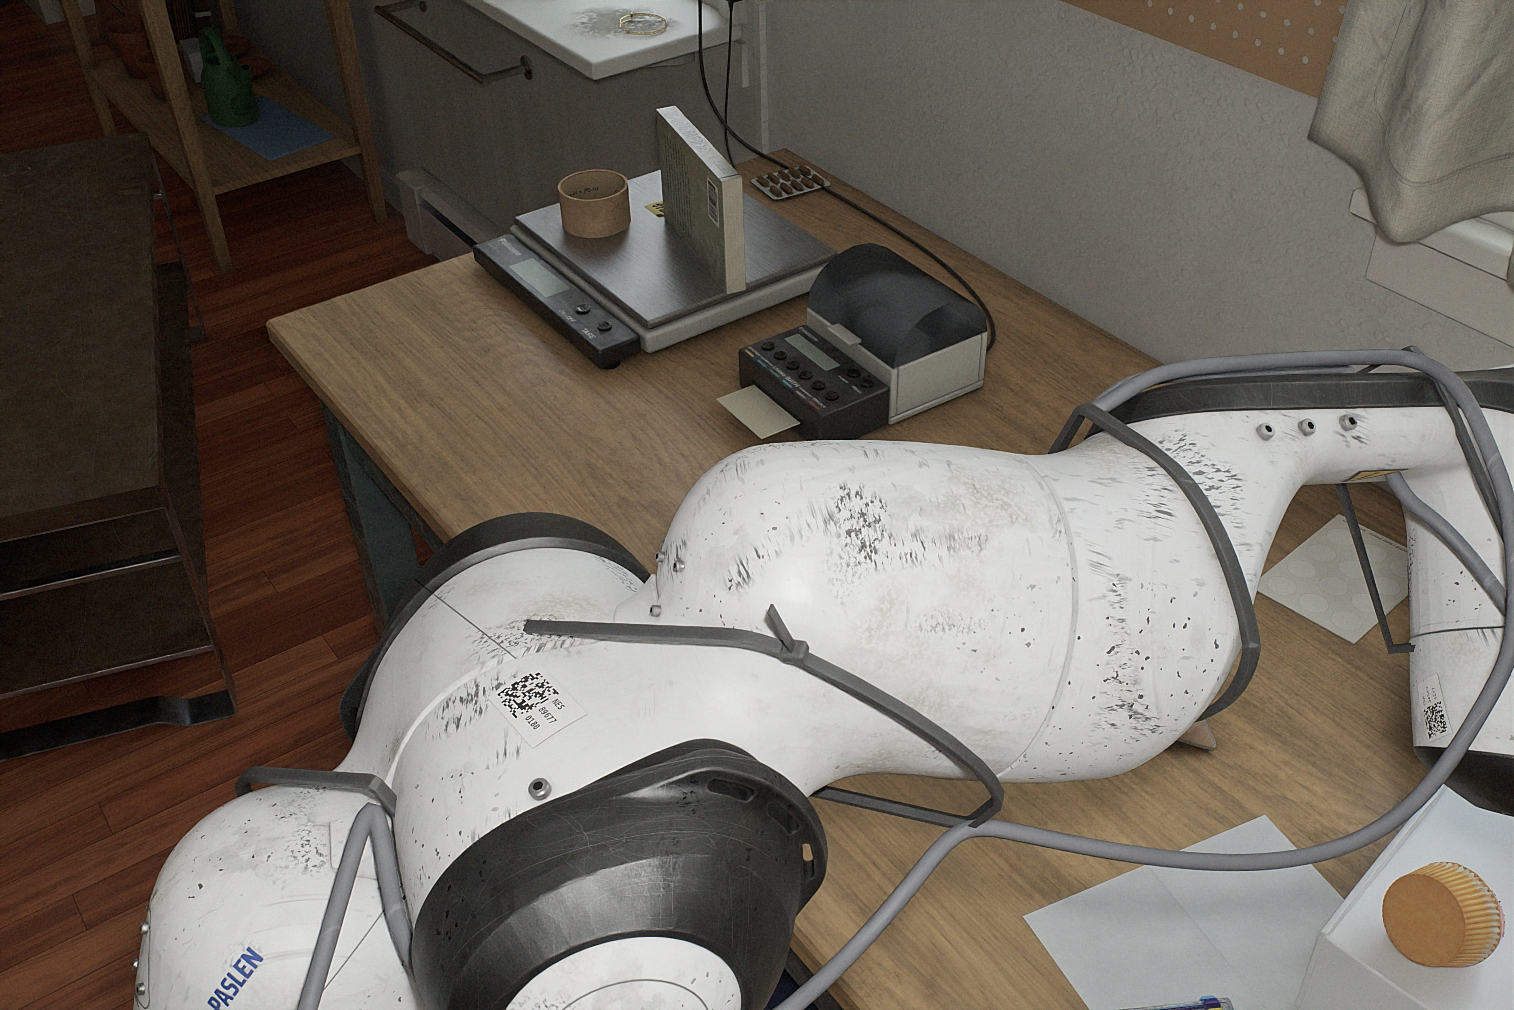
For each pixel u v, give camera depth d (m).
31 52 4.409
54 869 2.009
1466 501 0.577
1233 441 0.501
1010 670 0.437
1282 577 1.297
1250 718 1.169
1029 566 0.440
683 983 0.390
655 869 0.387
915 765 0.458
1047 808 1.103
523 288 1.679
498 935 0.382
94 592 2.212
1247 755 1.138
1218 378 0.526
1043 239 1.678
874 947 1.012
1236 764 1.132
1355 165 1.220
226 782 2.123
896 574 0.426
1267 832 1.079
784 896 0.413
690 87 2.197
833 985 1.004
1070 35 1.525
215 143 3.379
